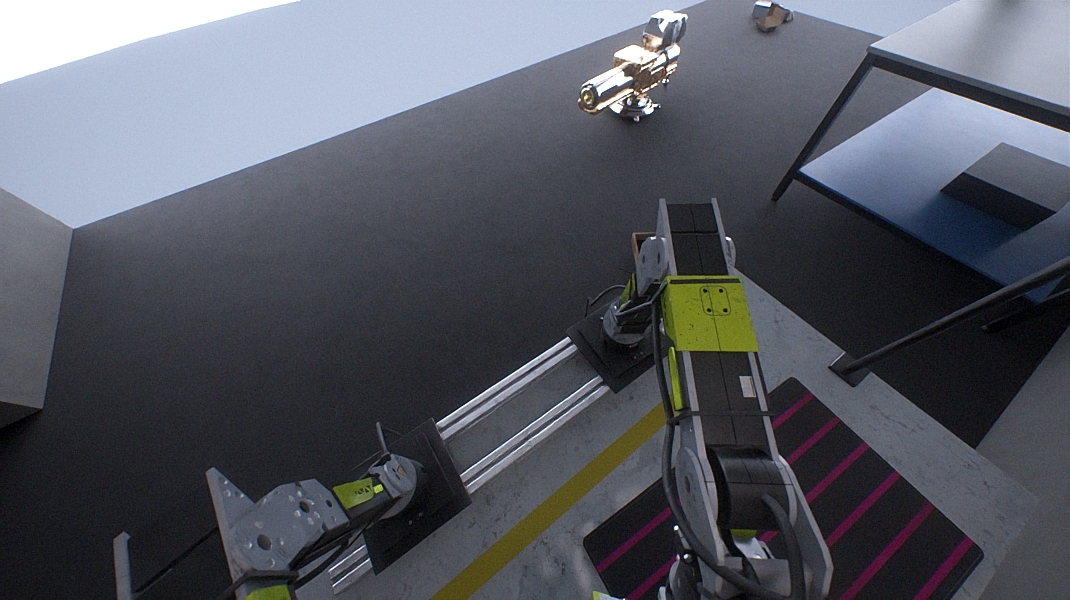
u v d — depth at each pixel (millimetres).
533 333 1669
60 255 2061
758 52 3196
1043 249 1520
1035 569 821
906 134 2023
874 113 2562
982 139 1962
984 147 1923
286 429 1468
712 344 287
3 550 1275
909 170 1848
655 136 2535
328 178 2434
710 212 347
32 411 1550
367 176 2427
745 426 262
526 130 2659
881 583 561
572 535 616
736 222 2016
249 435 1461
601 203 2161
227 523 215
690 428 269
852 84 1529
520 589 579
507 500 651
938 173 1824
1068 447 1036
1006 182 1595
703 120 2621
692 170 2298
